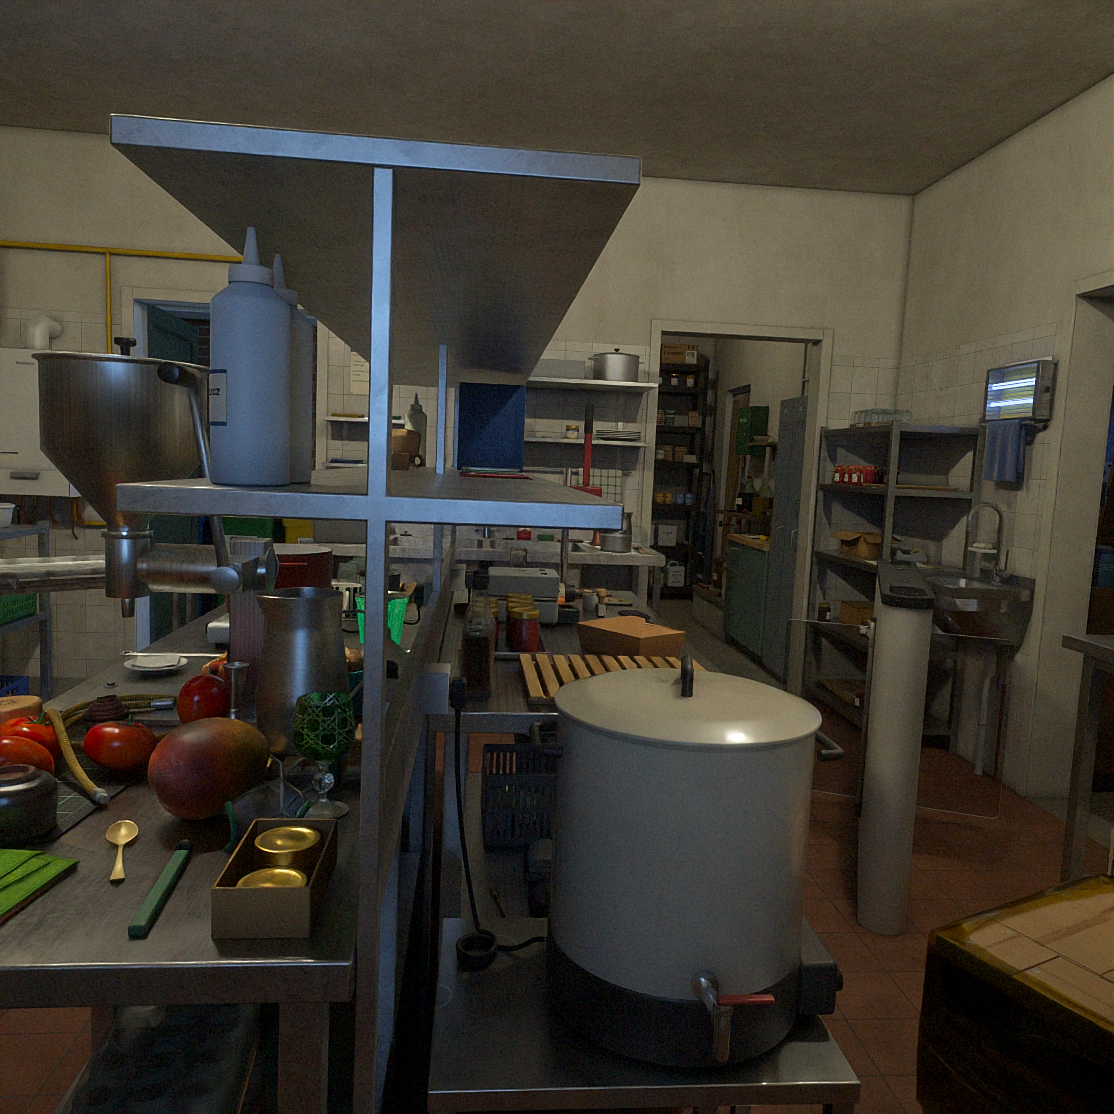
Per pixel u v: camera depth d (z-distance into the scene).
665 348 8.711
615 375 4.644
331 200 0.856
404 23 3.261
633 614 2.649
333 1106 1.559
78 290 4.660
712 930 1.146
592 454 4.989
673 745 1.118
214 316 0.811
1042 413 3.698
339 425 4.849
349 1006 1.839
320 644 1.260
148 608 5.035
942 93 3.658
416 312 1.497
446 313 1.493
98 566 3.062
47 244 4.579
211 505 0.766
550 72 3.610
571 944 1.233
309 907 0.834
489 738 4.267
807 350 6.539
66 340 4.678
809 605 5.108
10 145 4.556
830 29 3.171
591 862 1.194
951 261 4.561
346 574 4.941
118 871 0.948
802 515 5.239
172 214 4.659
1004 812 3.618
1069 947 1.700
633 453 5.009
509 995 1.313
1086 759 2.585
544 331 1.649
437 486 1.054
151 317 4.981
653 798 1.136
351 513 0.777
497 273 1.154
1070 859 2.621
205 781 1.038
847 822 3.436
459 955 1.387
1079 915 1.826
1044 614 3.718
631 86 3.709
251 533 6.545
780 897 1.186
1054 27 3.103
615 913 1.173
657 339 4.940
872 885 2.616
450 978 1.349
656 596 4.420
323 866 0.901
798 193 4.934
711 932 1.146
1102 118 3.484
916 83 3.575
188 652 1.970
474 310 1.450
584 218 0.878
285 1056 0.837
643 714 1.173
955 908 2.791
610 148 4.440
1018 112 3.819
